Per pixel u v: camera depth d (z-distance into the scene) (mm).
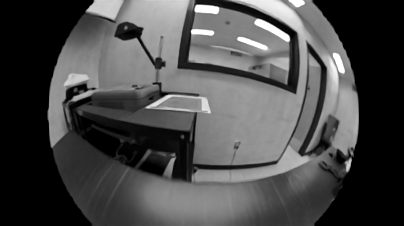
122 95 326
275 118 945
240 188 180
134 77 783
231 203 143
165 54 723
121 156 561
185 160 270
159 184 170
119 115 242
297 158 1275
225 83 823
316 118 1036
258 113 923
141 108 335
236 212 120
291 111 912
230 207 133
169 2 487
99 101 301
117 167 166
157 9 513
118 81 783
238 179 1046
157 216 96
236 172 1163
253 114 926
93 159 138
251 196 154
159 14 547
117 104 332
